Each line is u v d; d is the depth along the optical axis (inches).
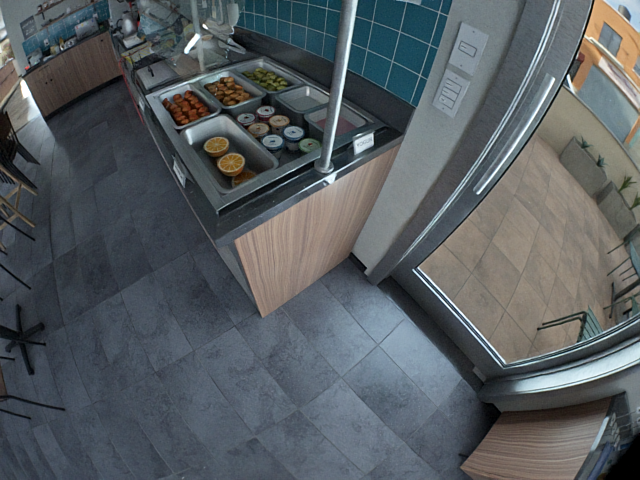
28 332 36.67
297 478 29.28
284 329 48.50
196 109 32.94
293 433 35.61
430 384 40.53
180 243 58.97
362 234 49.59
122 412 33.59
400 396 39.61
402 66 24.41
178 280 53.37
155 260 55.81
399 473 28.46
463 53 17.57
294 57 37.10
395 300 52.44
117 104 100.34
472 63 17.43
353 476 29.18
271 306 46.79
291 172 24.22
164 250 57.55
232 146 31.91
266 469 30.41
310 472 30.19
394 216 39.23
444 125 24.31
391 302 52.17
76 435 26.16
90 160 76.55
